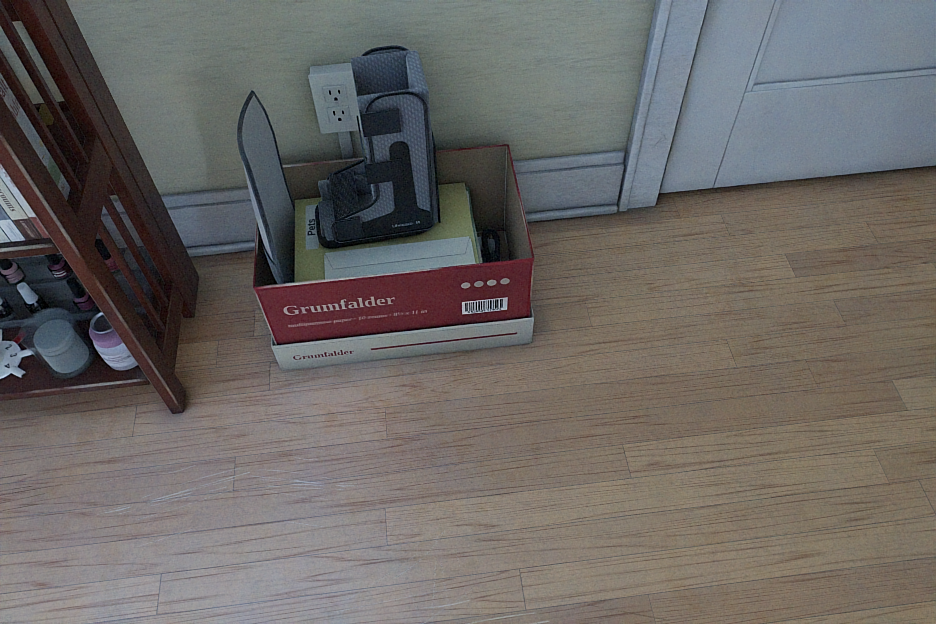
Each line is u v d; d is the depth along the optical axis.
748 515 1.121
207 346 1.318
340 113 1.214
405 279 1.137
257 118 1.114
